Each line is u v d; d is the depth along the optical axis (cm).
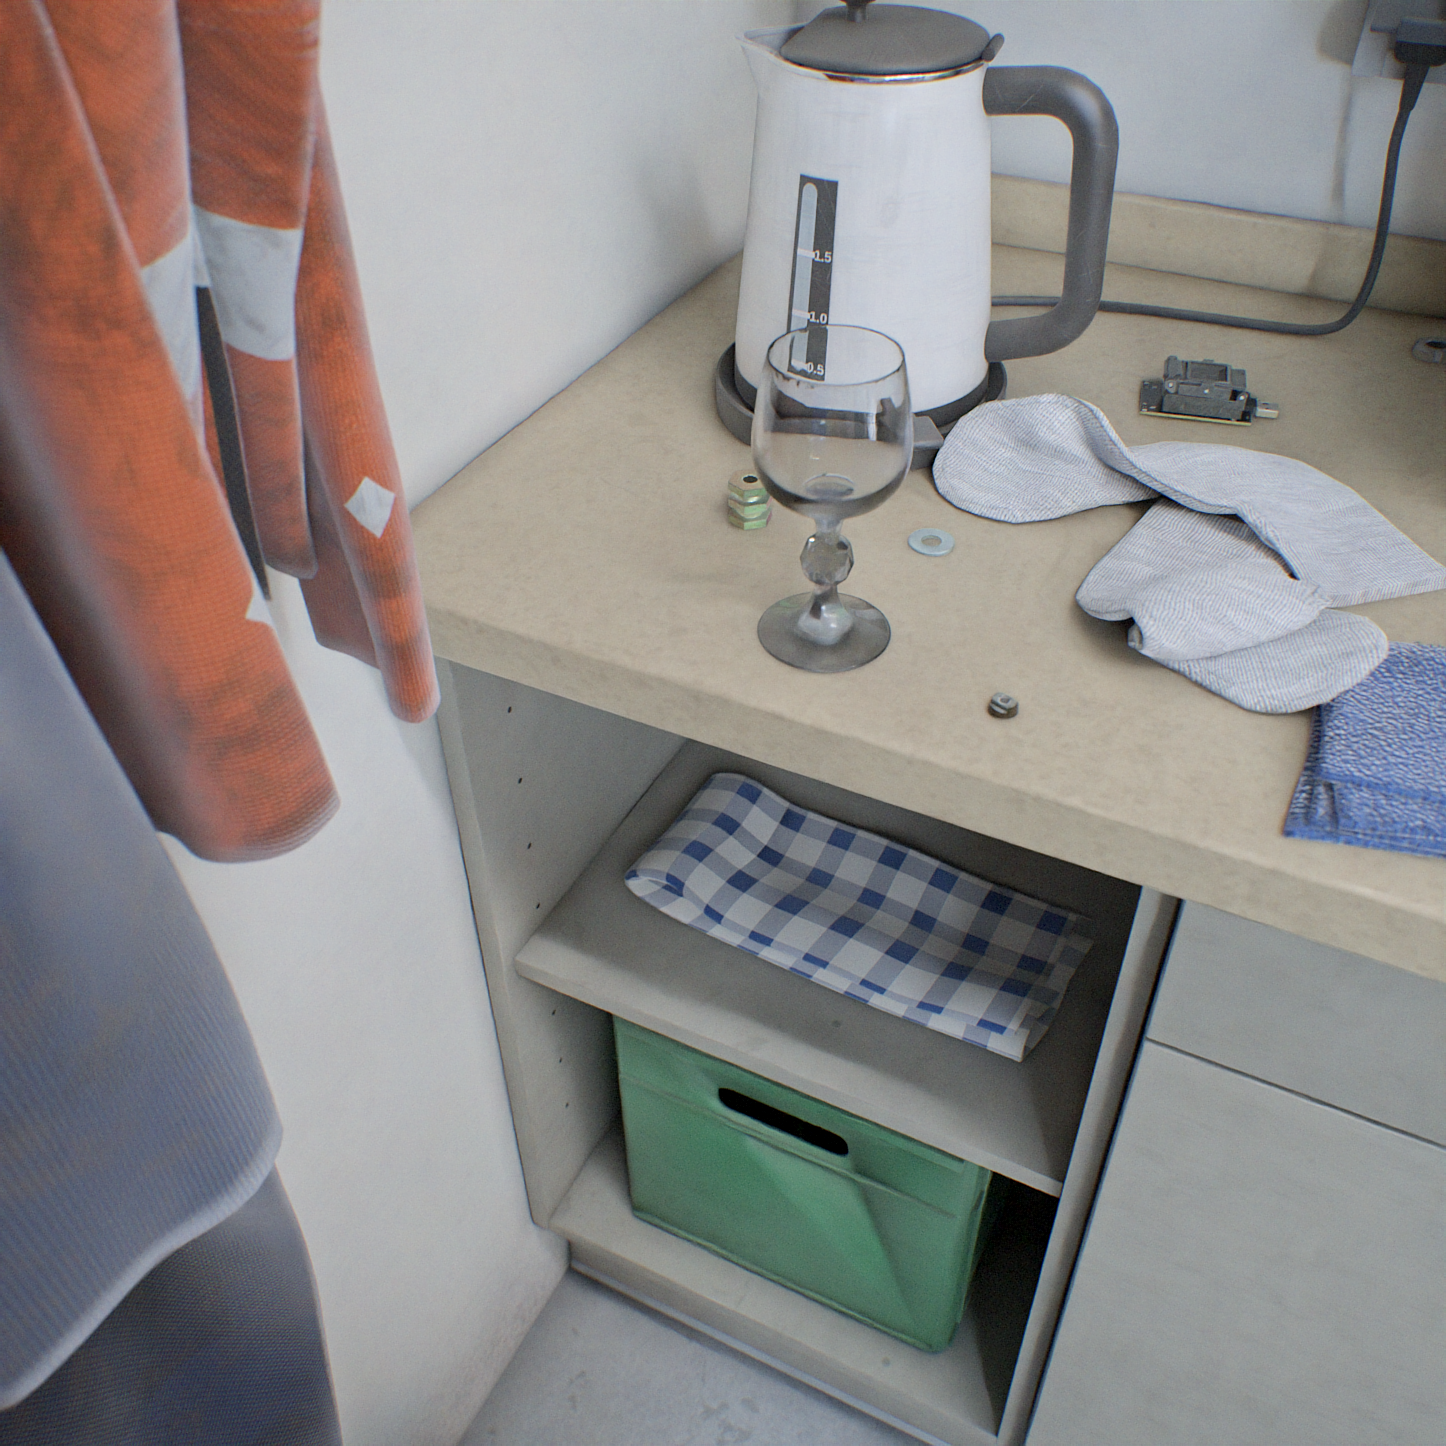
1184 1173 77.9
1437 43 79.2
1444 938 55.8
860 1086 94.7
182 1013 46.9
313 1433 84.0
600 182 88.2
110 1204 46.0
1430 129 91.9
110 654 49.7
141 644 47.2
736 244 108.1
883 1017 99.1
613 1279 137.2
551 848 104.3
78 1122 43.3
